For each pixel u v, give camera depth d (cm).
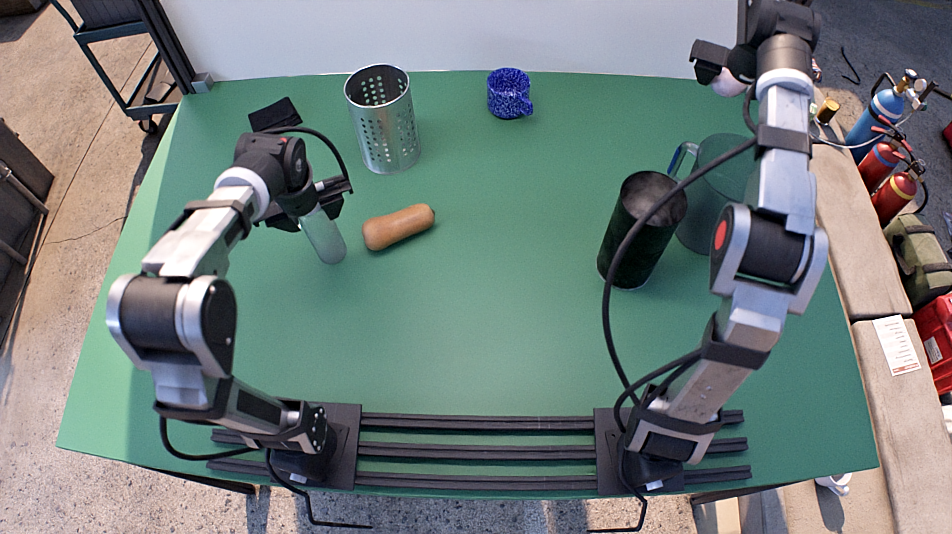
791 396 75.9
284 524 139.1
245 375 78.7
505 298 85.7
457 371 79.3
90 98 240.3
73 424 72.8
